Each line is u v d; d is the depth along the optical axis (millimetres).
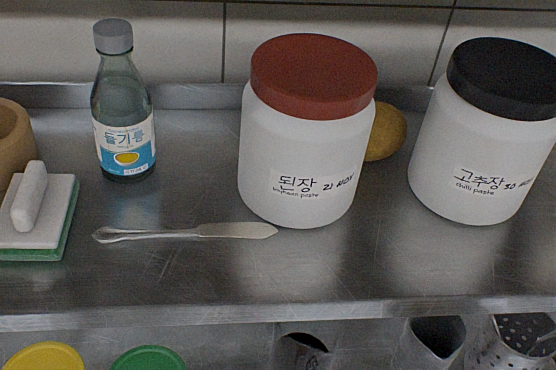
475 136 513
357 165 531
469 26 660
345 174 523
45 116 657
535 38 680
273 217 553
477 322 1003
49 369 796
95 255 522
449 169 549
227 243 544
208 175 608
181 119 671
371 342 959
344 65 505
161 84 660
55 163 603
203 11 618
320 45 526
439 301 520
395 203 599
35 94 652
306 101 461
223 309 498
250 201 563
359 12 636
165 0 606
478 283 533
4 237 501
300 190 521
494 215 570
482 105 498
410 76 701
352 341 958
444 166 552
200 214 568
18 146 557
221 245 542
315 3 623
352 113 479
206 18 624
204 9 617
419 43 670
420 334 843
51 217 521
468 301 525
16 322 484
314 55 513
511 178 534
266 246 545
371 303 513
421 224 581
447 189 562
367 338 964
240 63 667
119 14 612
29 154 579
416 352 760
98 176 594
